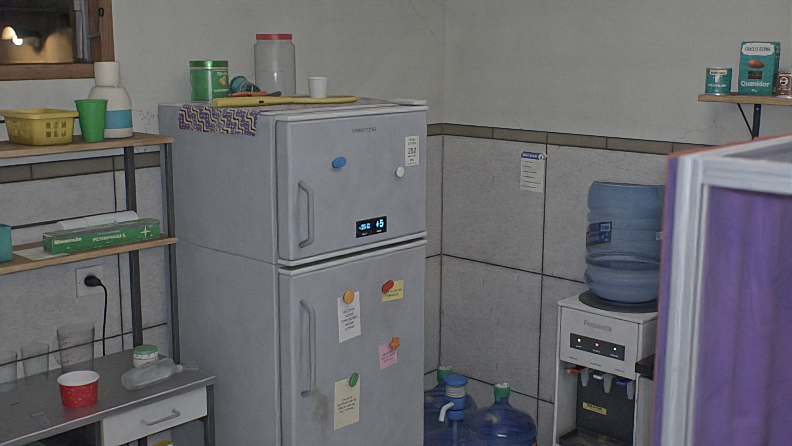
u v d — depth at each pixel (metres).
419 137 2.813
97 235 2.536
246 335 2.678
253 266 2.614
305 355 2.588
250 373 2.690
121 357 2.803
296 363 2.568
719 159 1.118
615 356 3.046
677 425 1.195
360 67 3.503
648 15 3.221
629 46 3.284
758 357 1.445
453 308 3.989
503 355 3.843
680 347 1.185
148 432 2.528
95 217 2.645
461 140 3.837
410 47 3.686
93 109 2.462
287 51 3.239
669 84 3.204
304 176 2.499
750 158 1.241
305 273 2.551
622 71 3.314
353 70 3.478
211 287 2.760
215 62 2.805
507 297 3.789
